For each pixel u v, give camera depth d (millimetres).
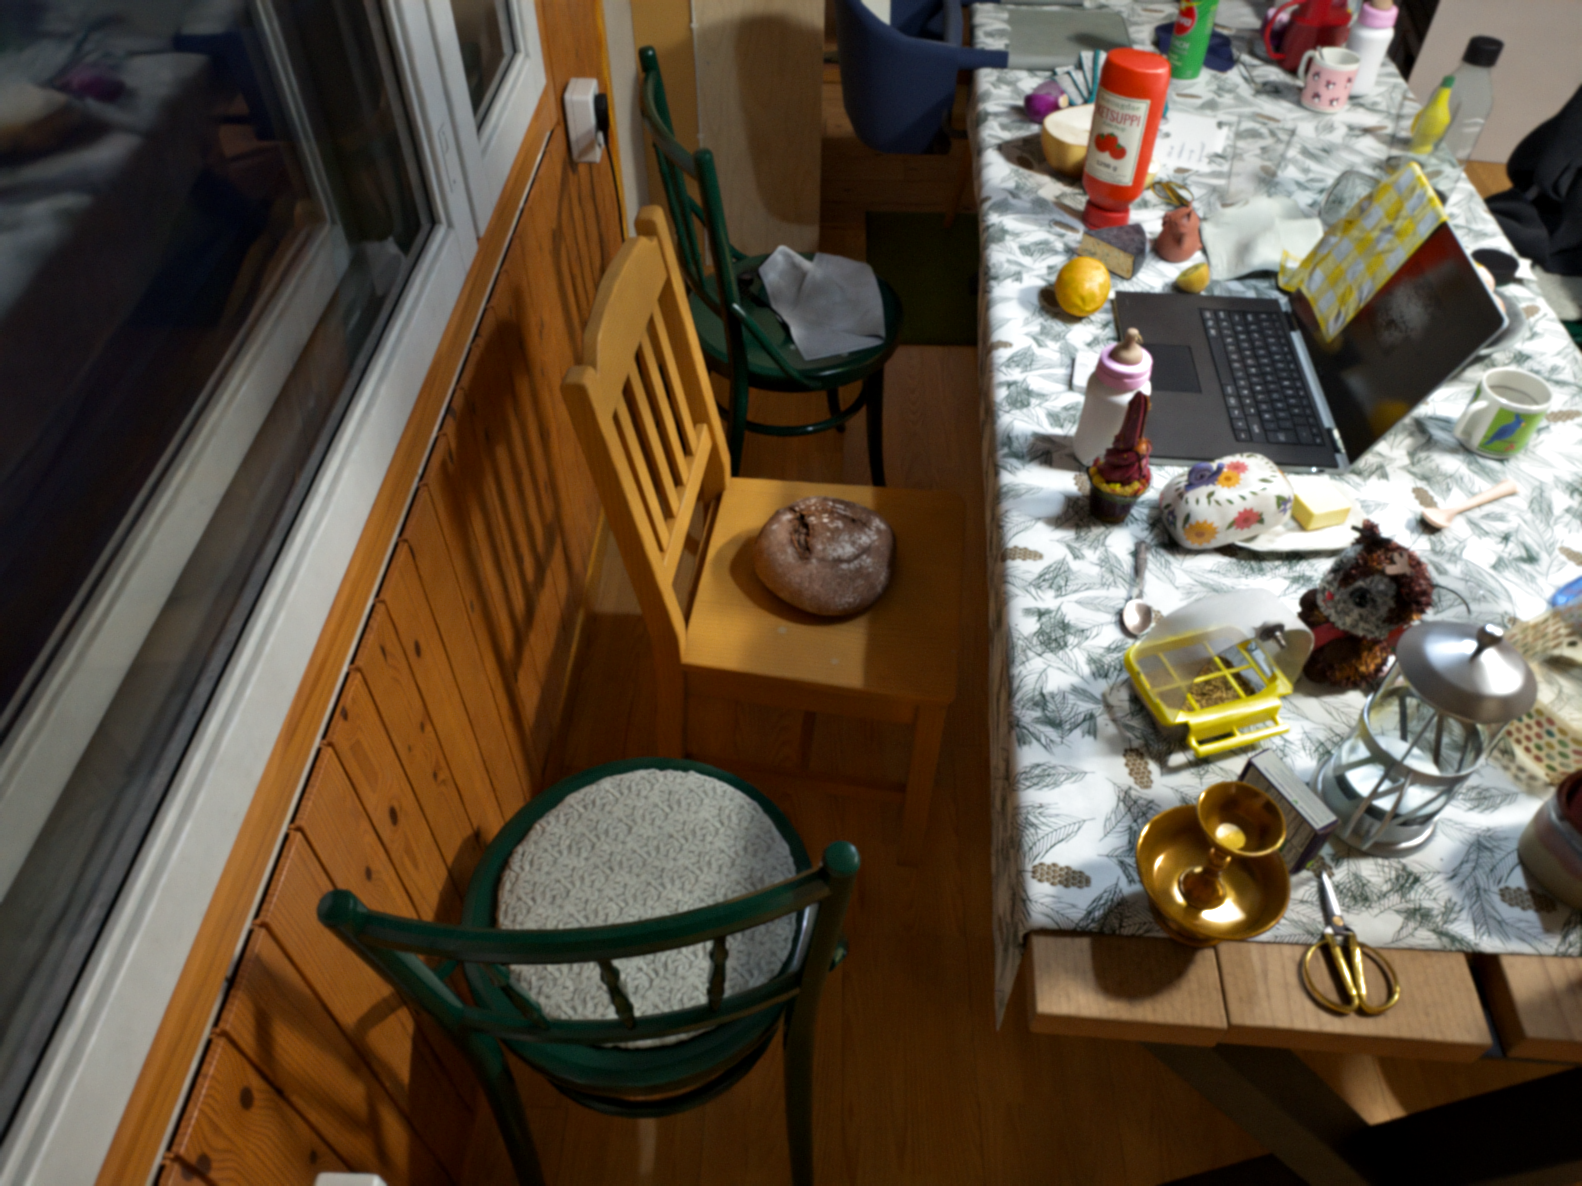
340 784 1059
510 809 1666
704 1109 1594
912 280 3015
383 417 1117
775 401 2671
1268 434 1396
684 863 1320
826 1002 1698
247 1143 898
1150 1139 1571
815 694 1569
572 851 1329
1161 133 1968
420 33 1192
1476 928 976
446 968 1224
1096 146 1658
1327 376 1453
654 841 1340
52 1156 650
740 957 1241
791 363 2003
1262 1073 1036
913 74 2151
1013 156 1901
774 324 2084
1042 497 1334
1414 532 1303
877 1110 1594
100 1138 694
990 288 1639
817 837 1887
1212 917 943
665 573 1463
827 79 3817
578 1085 1184
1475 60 1577
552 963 857
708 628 1593
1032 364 1509
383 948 905
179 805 788
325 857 1030
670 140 1717
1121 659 1173
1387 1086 1622
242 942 910
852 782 1724
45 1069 663
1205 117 2011
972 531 2381
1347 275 1482
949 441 2577
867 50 2136
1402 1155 1175
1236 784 899
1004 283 1639
